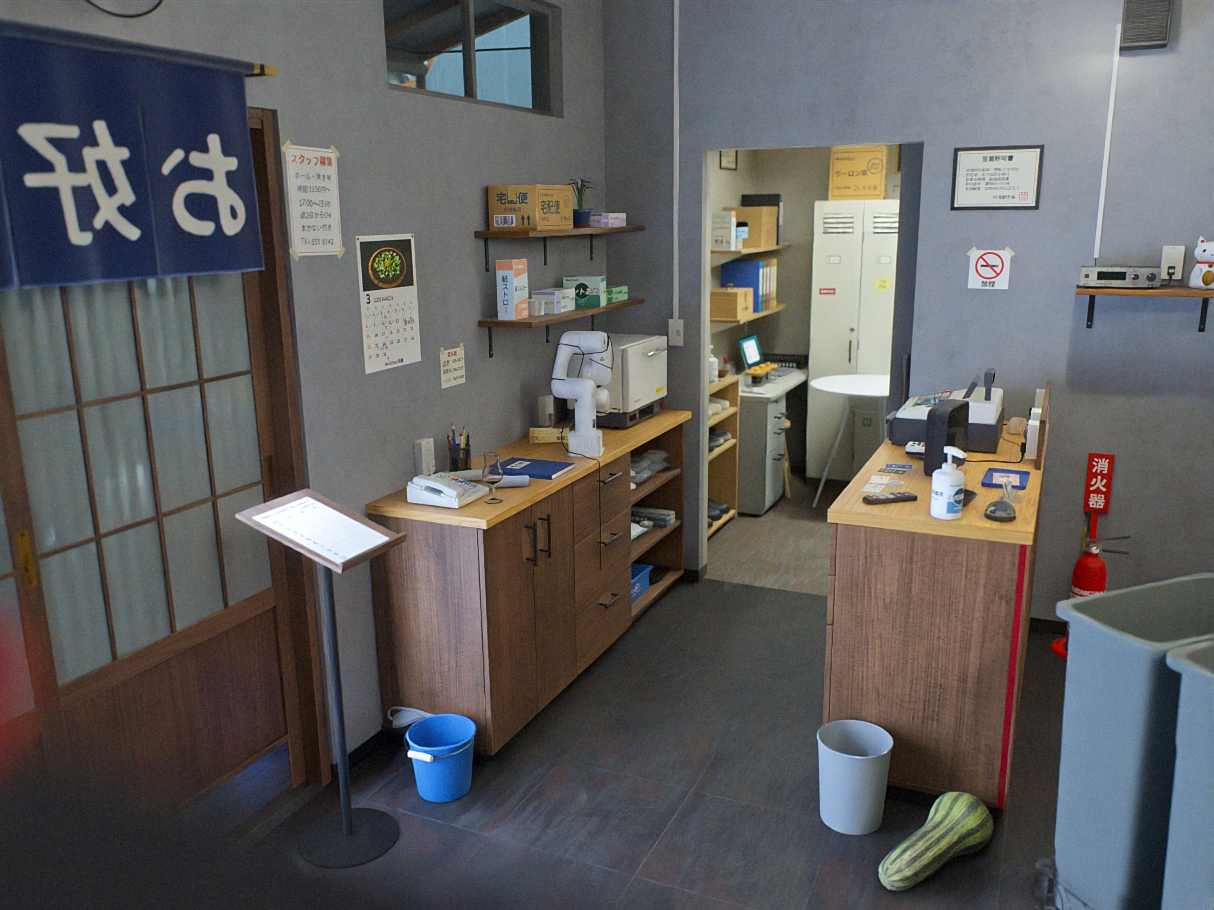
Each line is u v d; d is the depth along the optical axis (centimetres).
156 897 15.3
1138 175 371.1
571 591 362.5
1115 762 216.3
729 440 567.5
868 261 601.9
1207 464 382.8
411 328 332.9
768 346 692.5
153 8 226.2
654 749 334.1
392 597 322.2
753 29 416.3
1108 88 368.9
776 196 631.0
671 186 445.8
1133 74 364.7
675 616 443.4
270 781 301.7
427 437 347.1
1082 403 396.1
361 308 308.5
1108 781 218.7
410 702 329.0
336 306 298.1
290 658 305.0
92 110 212.7
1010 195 390.2
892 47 396.0
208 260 243.8
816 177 654.0
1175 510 390.9
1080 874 229.7
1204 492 385.3
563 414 440.7
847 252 605.8
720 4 419.6
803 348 682.7
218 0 248.2
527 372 407.8
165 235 232.0
